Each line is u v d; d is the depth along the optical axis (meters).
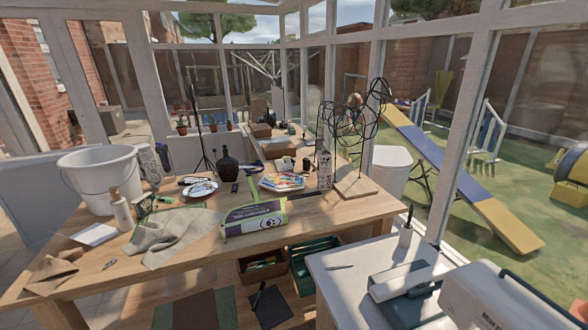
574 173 2.868
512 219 2.338
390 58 6.549
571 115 4.404
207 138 3.484
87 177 1.061
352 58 6.512
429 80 7.146
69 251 0.899
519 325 0.490
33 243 2.306
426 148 2.990
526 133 5.080
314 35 2.395
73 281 0.840
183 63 7.619
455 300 0.611
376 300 0.761
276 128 2.624
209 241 1.013
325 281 0.950
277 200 1.287
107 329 1.597
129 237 1.040
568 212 2.704
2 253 2.226
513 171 3.644
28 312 1.709
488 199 2.491
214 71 7.241
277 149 1.819
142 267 0.892
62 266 0.849
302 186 1.378
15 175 2.095
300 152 1.976
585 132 4.269
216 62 7.906
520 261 2.079
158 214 1.182
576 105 4.322
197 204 1.260
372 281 0.854
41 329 1.601
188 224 1.080
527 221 2.568
